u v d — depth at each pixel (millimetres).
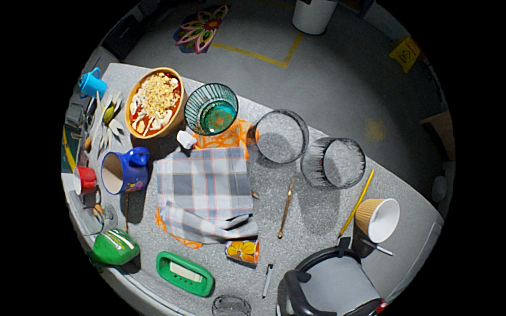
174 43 1322
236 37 1320
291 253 357
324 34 1326
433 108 1307
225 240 356
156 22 1281
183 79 373
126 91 373
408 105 1301
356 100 1297
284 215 354
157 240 357
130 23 911
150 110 312
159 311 195
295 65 1307
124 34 979
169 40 1325
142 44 1329
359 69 1311
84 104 1120
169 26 1336
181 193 357
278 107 1292
